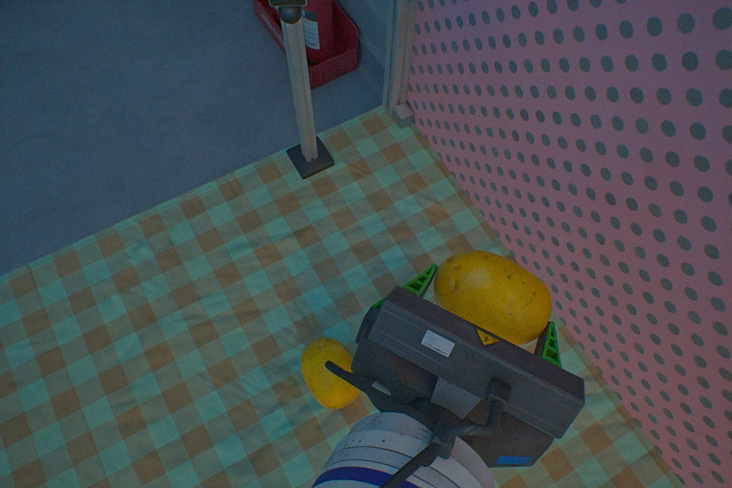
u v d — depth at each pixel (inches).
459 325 13.08
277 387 30.95
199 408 30.38
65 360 31.23
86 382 30.77
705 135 18.28
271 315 32.64
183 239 34.48
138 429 29.84
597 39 20.49
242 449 29.58
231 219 35.14
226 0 91.62
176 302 32.81
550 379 12.42
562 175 26.25
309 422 30.24
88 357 31.34
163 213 35.18
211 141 80.26
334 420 30.32
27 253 72.35
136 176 77.52
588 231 26.48
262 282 33.47
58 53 86.06
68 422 29.88
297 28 26.63
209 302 32.86
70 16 89.21
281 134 81.12
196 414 30.25
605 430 30.51
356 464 11.53
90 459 29.16
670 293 23.37
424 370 14.62
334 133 38.06
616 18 19.28
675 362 25.21
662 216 21.72
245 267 33.83
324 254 34.34
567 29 21.60
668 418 27.77
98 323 32.15
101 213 75.02
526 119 26.73
